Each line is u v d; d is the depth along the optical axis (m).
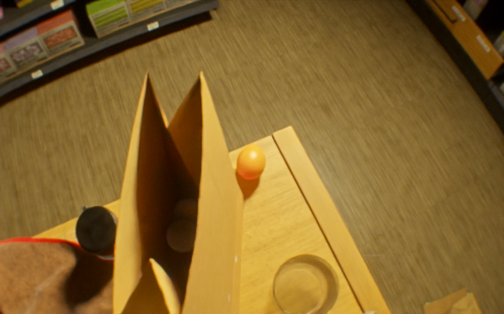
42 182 1.586
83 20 1.738
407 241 1.516
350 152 1.659
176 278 0.501
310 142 1.674
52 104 1.733
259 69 1.810
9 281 0.547
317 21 1.931
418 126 1.714
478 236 1.520
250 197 0.620
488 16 1.565
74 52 1.663
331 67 1.822
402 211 1.563
